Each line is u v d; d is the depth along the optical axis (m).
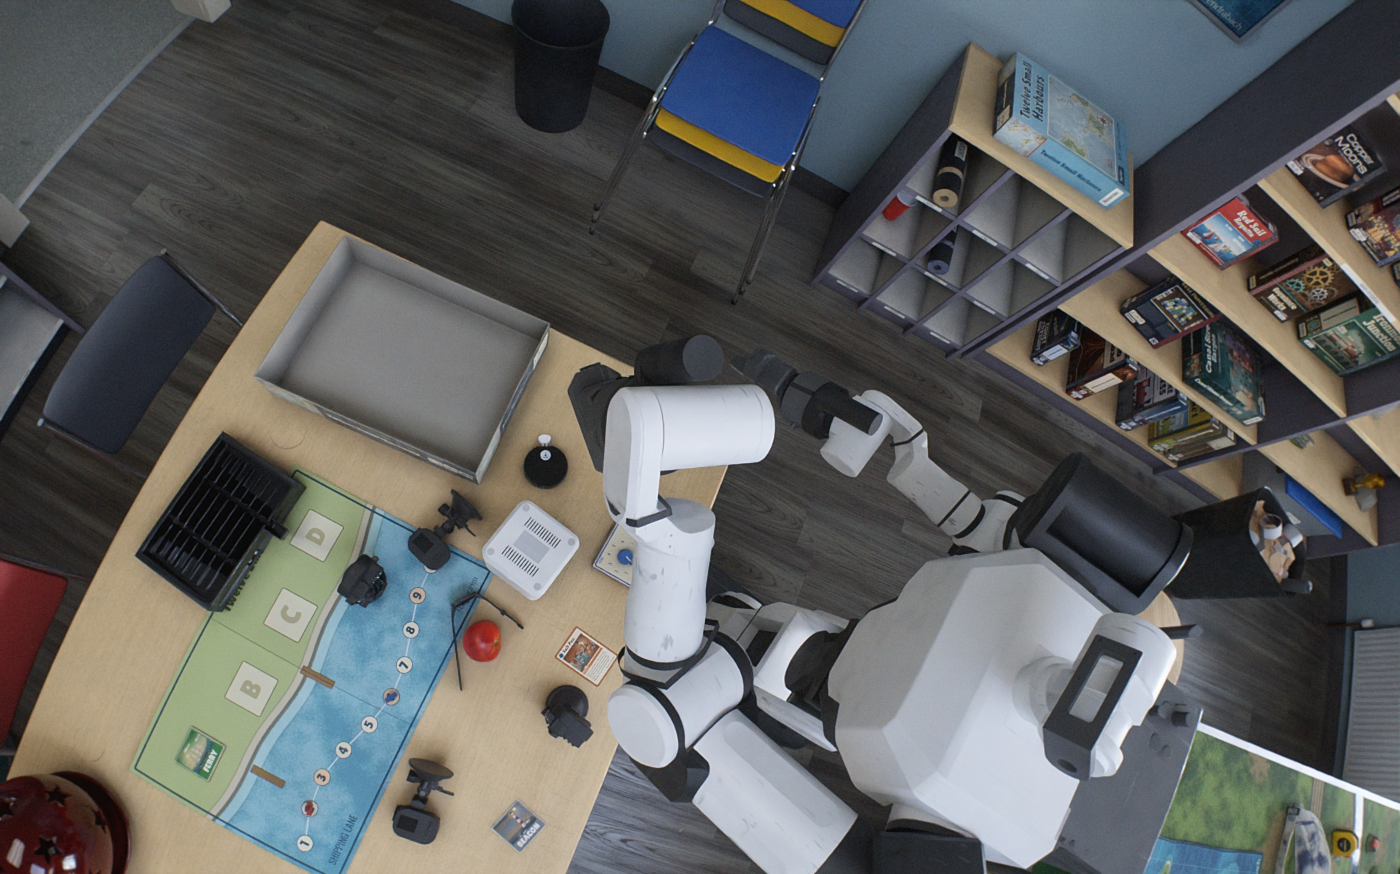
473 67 2.143
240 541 0.877
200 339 1.650
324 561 0.941
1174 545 0.552
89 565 1.410
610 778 1.642
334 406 1.008
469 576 0.996
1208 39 1.285
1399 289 1.383
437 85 2.083
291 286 1.041
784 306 2.199
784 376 0.954
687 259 2.147
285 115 1.901
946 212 1.721
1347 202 1.402
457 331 1.099
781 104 1.672
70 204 1.621
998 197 1.803
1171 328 1.873
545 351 1.135
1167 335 1.902
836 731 0.584
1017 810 0.462
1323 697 2.504
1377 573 2.486
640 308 2.049
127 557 0.854
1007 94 1.479
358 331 1.051
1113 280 2.010
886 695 0.544
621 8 1.917
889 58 1.752
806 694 0.797
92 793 0.737
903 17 1.618
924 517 2.121
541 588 0.878
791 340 2.168
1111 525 0.572
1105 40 1.426
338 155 1.915
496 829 0.900
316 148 1.900
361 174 1.918
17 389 1.366
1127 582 0.580
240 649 0.870
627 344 2.002
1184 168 1.489
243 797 0.812
